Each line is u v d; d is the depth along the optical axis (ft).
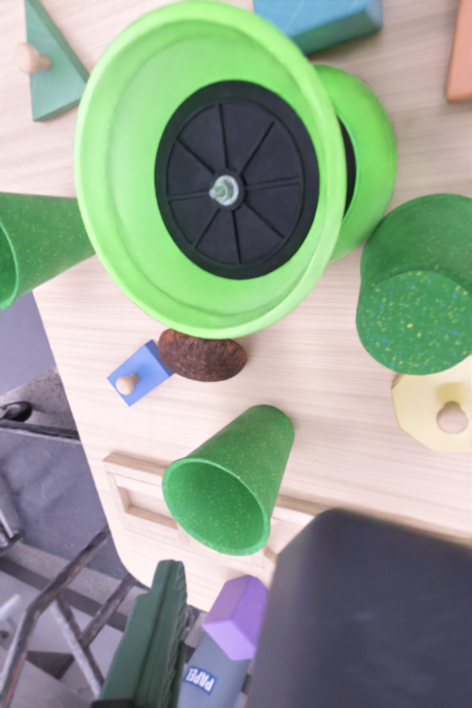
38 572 8.834
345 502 1.190
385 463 1.074
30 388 5.947
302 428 1.148
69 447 4.331
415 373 0.586
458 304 0.524
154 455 1.501
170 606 0.491
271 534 1.364
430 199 0.772
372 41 0.723
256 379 1.148
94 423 1.585
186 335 0.975
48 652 6.682
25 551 8.663
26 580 8.743
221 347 0.974
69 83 0.975
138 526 1.645
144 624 0.462
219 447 0.931
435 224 0.653
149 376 1.275
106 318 1.314
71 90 0.981
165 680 0.437
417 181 0.781
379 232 0.795
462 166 0.740
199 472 1.073
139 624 0.463
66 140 1.098
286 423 1.116
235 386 1.193
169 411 1.365
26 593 8.498
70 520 5.030
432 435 0.937
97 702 0.367
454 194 0.757
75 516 4.927
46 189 1.201
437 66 0.698
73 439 4.253
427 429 0.937
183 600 0.570
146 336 1.268
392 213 0.812
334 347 1.001
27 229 0.907
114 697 0.375
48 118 1.078
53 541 5.515
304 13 0.627
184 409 1.329
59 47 0.948
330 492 1.200
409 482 1.066
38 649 7.405
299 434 1.161
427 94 0.720
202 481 1.078
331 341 0.998
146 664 0.411
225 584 1.600
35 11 0.939
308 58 0.777
